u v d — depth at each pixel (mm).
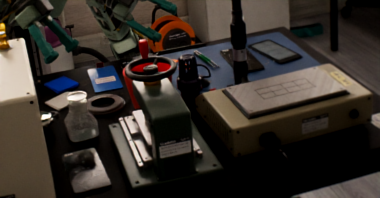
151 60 1286
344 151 1216
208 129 1369
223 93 1355
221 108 1295
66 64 3314
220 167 1179
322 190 2313
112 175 1254
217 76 1595
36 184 1101
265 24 3496
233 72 1466
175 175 1167
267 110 1248
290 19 3917
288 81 1342
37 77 1739
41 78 1730
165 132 1136
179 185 1171
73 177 1255
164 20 3536
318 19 3868
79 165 1293
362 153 1204
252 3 3443
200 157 1216
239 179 1183
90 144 1376
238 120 1241
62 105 1551
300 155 1227
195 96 1438
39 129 1071
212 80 1578
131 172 1204
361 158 1207
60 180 1260
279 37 1770
